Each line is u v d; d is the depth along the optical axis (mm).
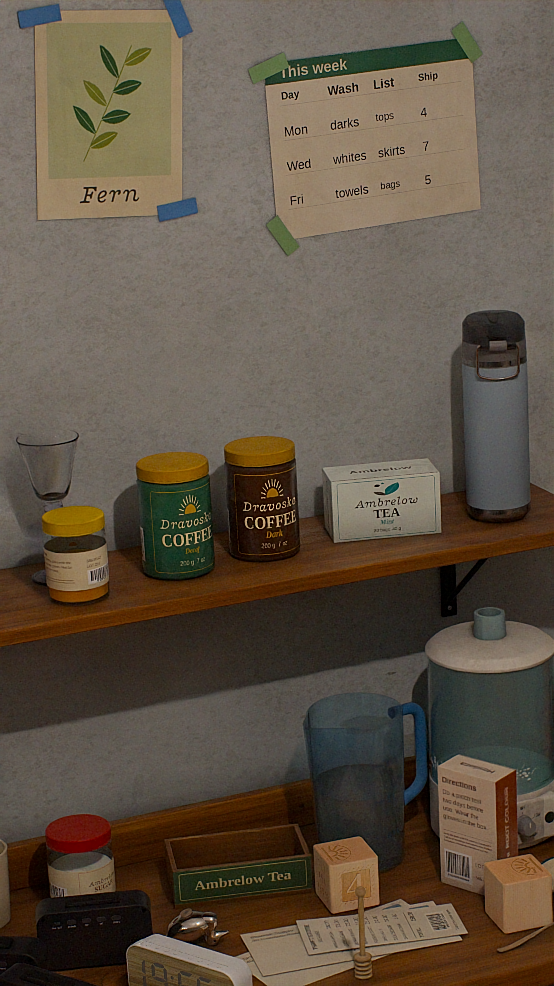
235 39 2610
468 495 2742
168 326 2668
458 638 2766
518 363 2658
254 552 2627
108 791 2793
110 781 2790
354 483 2672
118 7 2547
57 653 2719
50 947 2523
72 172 2573
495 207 2798
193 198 2637
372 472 2699
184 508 2556
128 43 2560
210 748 2834
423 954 2528
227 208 2659
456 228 2784
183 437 2712
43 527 2504
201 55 2599
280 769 2881
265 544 2622
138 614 2504
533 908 2565
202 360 2696
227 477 2626
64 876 2638
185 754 2822
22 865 2732
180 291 2663
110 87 2565
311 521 2781
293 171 2678
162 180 2617
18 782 2742
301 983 2477
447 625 2924
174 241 2644
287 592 2570
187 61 2594
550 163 2812
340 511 2680
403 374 2807
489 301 2828
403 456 2836
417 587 2892
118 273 2627
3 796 2739
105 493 2690
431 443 2847
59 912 2512
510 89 2765
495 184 2790
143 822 2782
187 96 2605
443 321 2810
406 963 2510
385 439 2820
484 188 2785
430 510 2696
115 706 2767
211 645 2797
